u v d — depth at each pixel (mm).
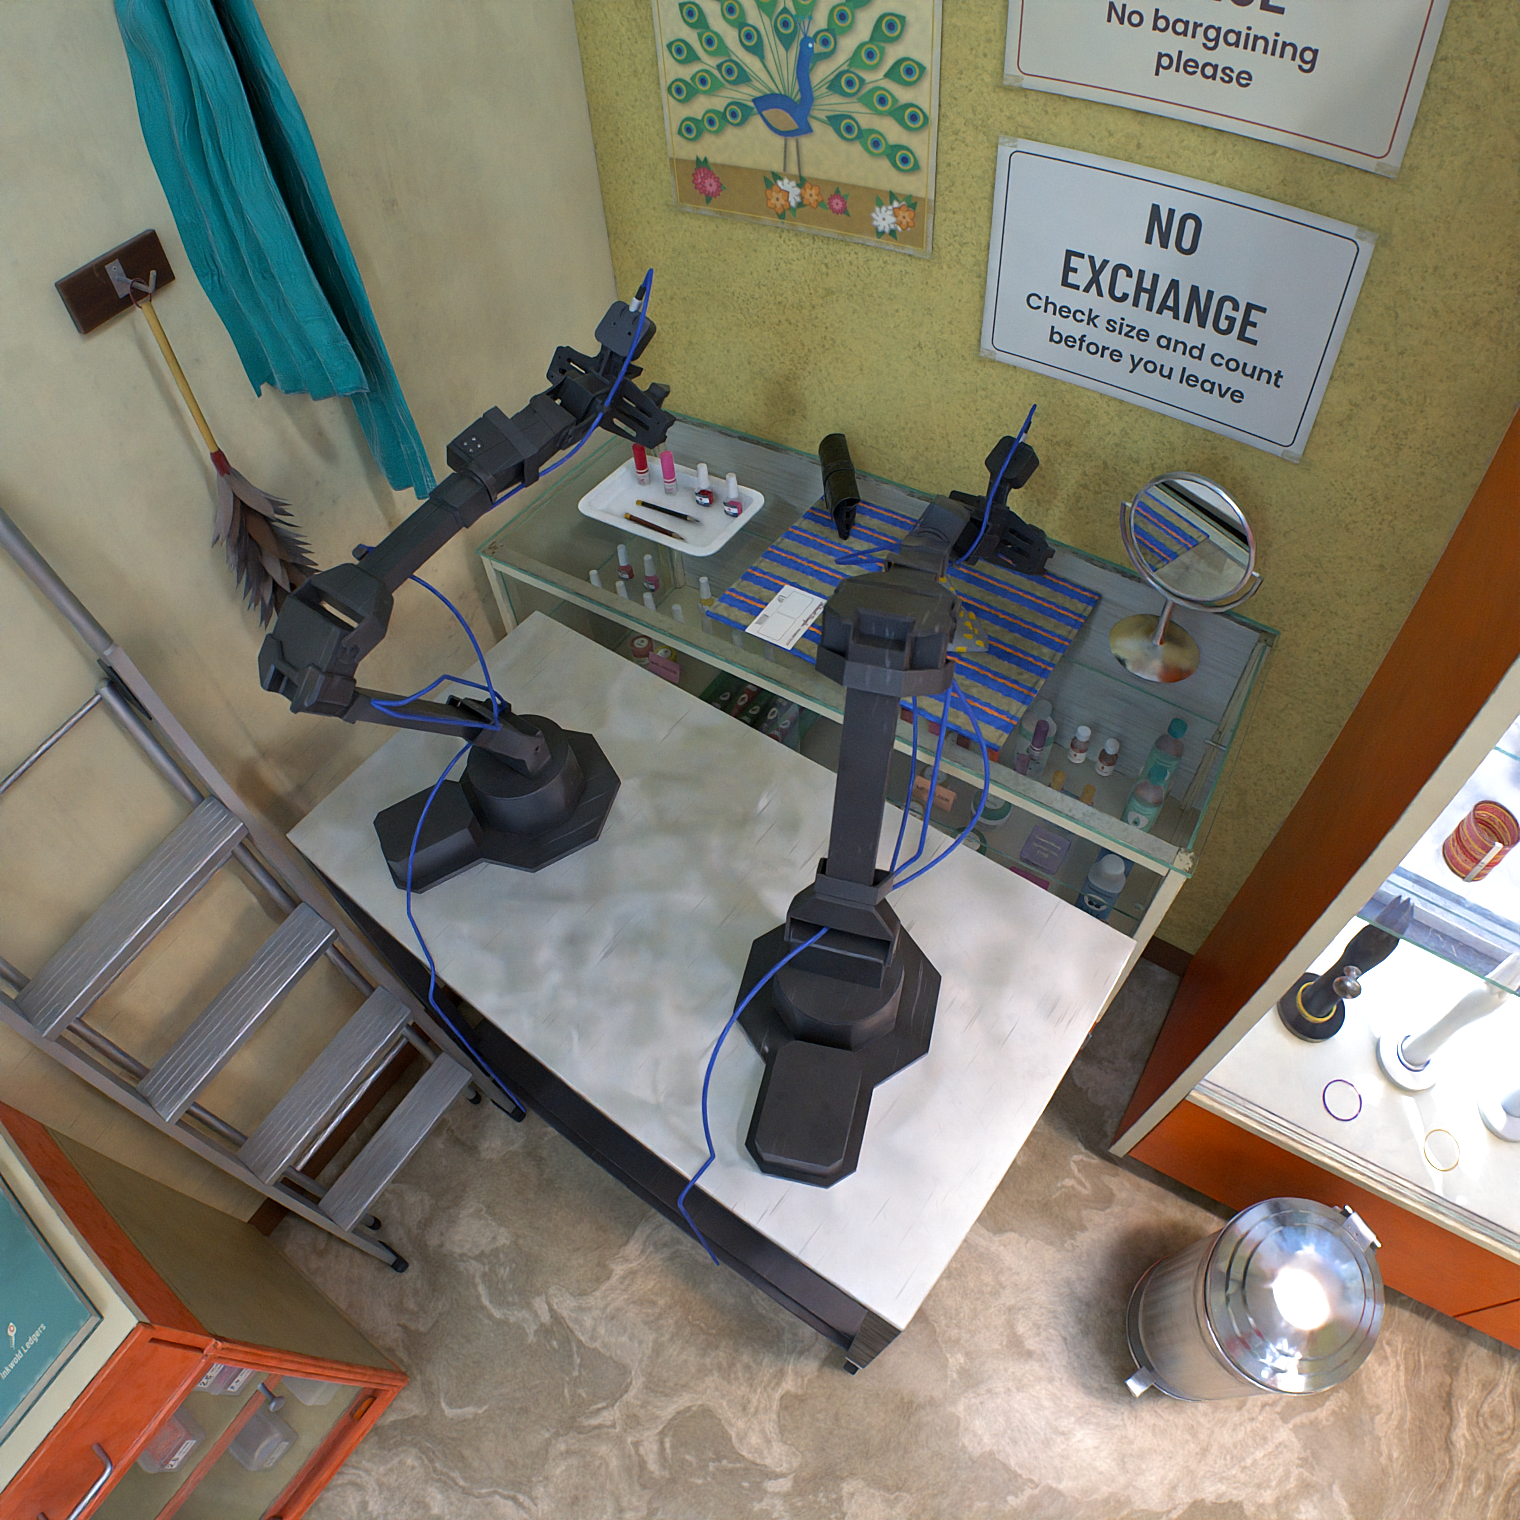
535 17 1065
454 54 1000
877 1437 1435
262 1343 1058
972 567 1311
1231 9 720
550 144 1204
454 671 1553
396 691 1452
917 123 997
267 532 1025
